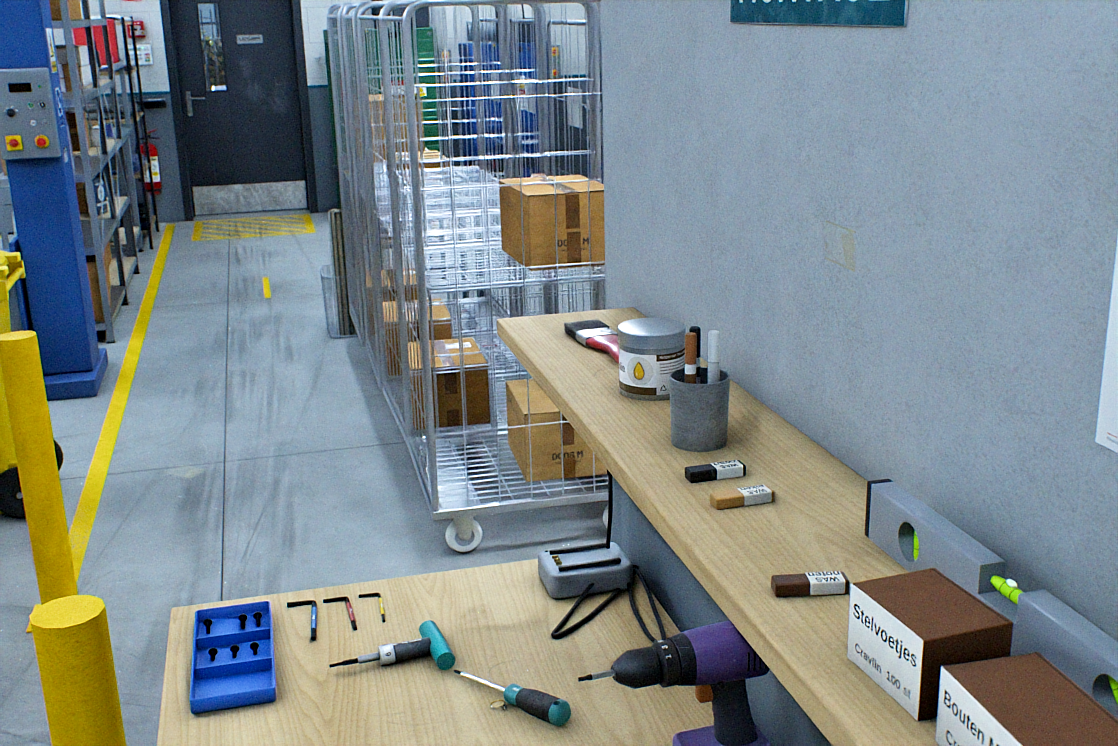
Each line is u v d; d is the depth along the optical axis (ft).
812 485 3.931
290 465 16.392
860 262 3.873
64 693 6.139
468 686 5.415
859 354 3.940
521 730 5.077
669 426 4.508
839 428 4.132
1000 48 3.053
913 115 3.481
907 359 3.647
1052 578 3.058
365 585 6.387
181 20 34.830
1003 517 3.240
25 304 19.392
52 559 12.093
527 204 12.997
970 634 2.619
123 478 16.089
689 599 5.871
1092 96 2.740
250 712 5.259
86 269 20.290
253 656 5.695
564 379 5.103
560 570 6.189
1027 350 3.066
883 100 3.635
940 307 3.441
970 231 3.260
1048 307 2.967
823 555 3.438
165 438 17.558
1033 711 2.348
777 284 4.512
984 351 3.251
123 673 11.334
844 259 3.977
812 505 3.777
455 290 12.608
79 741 6.221
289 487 15.639
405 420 15.385
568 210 13.119
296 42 35.131
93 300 22.554
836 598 3.191
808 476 4.005
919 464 3.638
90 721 6.218
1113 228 2.715
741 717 4.543
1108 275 2.746
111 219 25.130
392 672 5.546
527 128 35.431
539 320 6.061
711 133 5.006
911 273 3.576
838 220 3.991
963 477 3.411
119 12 33.769
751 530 3.611
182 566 13.490
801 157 4.212
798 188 4.260
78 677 6.130
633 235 6.178
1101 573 2.871
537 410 13.799
